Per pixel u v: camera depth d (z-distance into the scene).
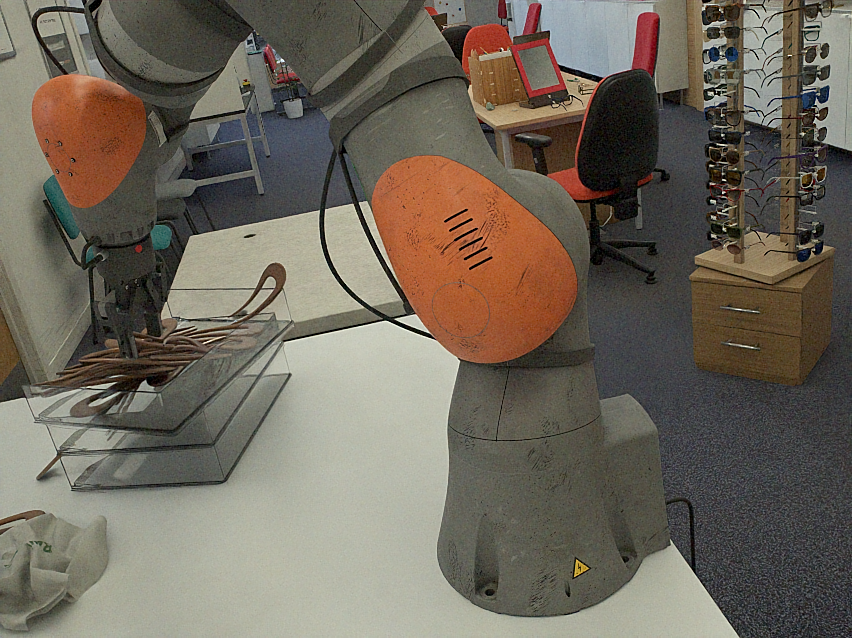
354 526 1.049
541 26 10.394
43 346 3.895
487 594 0.890
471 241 0.700
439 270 0.709
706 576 2.105
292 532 1.058
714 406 2.823
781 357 2.840
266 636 0.895
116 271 1.051
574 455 0.831
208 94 6.440
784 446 2.553
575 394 0.842
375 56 0.713
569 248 0.751
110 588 1.013
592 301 3.793
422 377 1.396
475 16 14.003
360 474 1.155
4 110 4.022
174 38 0.814
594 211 3.999
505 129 4.255
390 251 0.748
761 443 2.586
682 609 0.836
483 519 0.863
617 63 8.091
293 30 0.716
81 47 5.584
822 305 2.933
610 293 3.844
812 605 1.964
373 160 0.742
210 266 2.816
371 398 1.356
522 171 0.801
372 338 1.578
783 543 2.169
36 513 1.185
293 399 1.398
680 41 7.162
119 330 1.069
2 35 4.177
